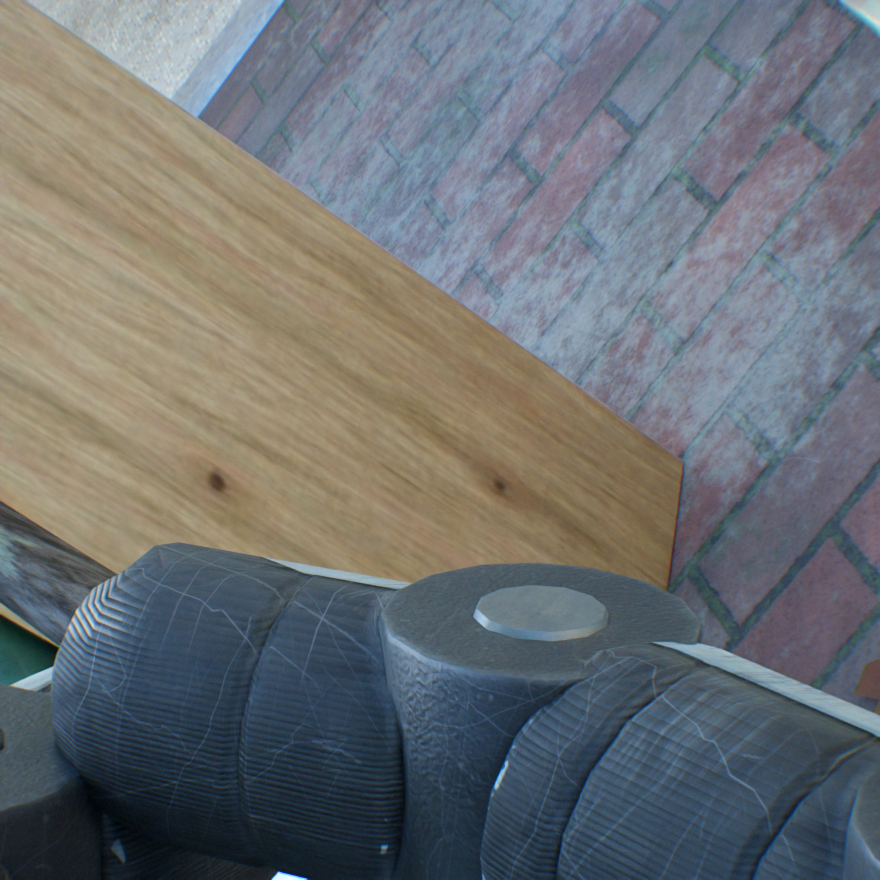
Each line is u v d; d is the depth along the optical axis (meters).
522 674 0.134
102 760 0.150
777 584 1.975
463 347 2.037
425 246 2.920
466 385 2.022
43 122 1.804
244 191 1.925
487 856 0.133
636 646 0.137
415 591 0.147
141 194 1.847
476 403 2.022
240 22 4.012
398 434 1.944
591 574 0.151
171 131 1.894
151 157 1.868
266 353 1.876
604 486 2.097
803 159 2.276
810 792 0.120
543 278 2.612
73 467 1.705
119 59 4.587
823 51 2.346
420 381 1.985
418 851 0.141
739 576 2.026
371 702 0.141
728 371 2.203
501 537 1.983
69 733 0.151
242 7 4.048
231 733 0.145
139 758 0.148
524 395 2.068
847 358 2.051
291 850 0.146
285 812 0.144
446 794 0.138
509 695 0.134
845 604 1.884
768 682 0.132
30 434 1.689
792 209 2.248
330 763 0.141
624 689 0.131
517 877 0.131
